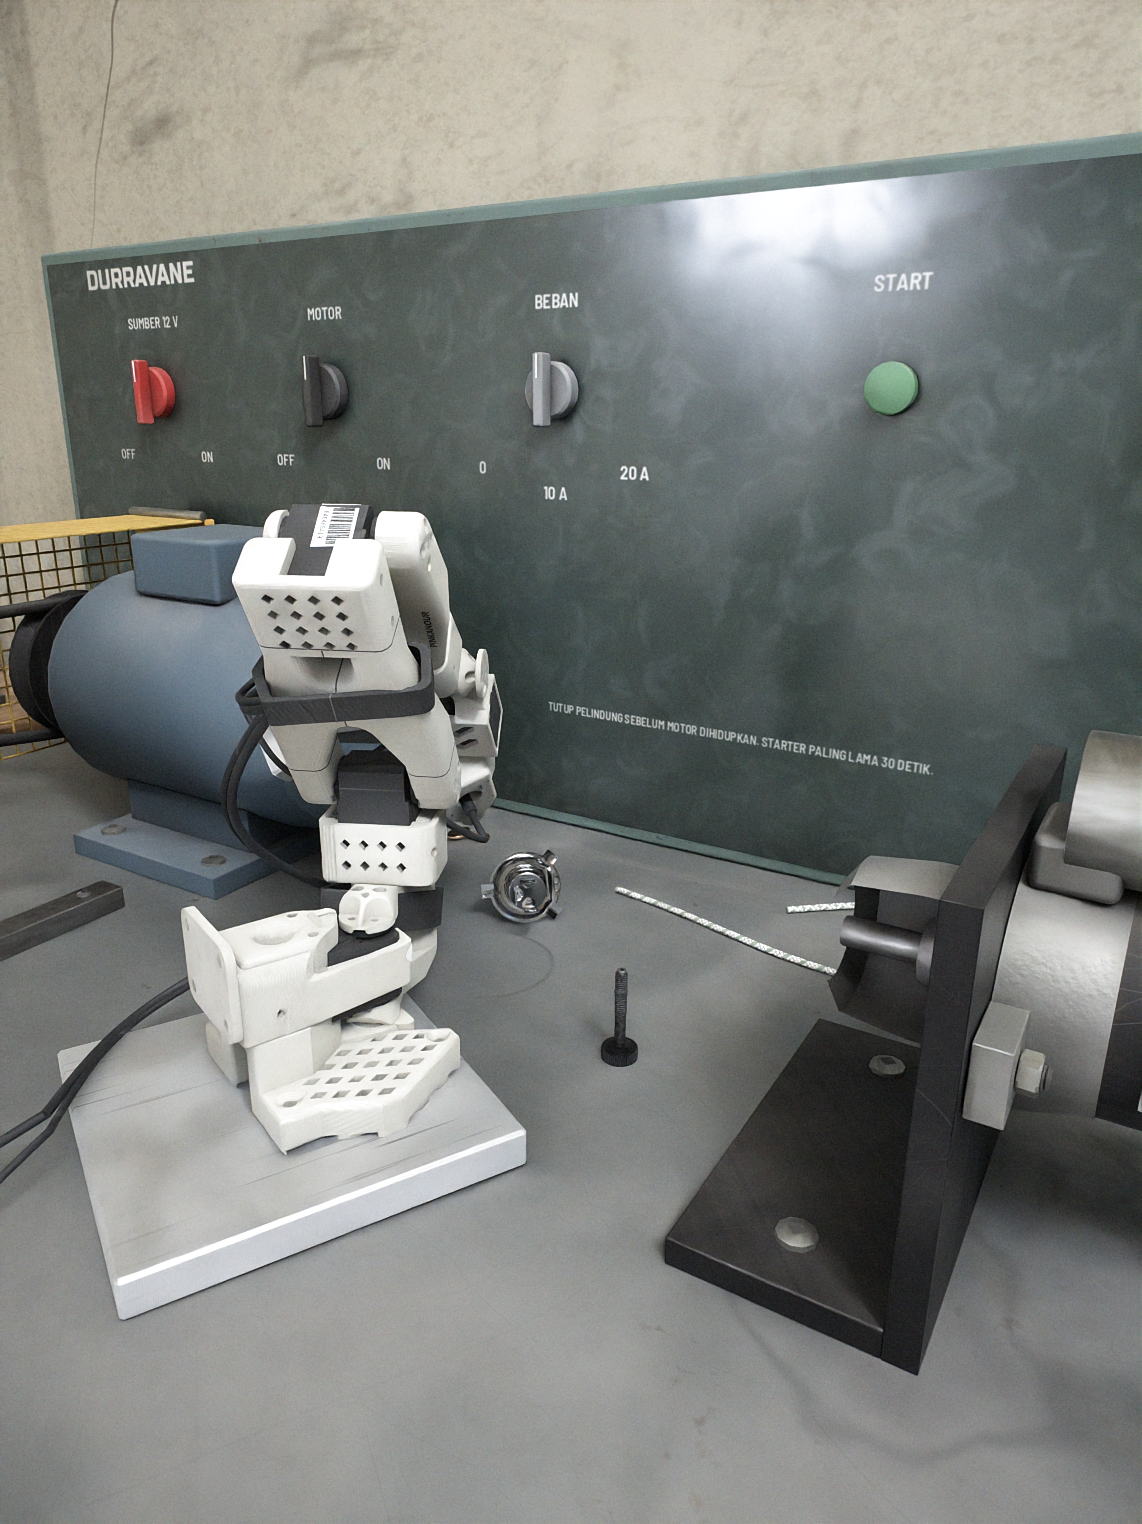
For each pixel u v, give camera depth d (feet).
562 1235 1.295
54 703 2.354
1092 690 1.884
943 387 1.881
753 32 2.229
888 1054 1.596
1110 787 1.056
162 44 3.053
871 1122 1.443
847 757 2.156
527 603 2.463
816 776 2.202
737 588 2.183
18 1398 1.078
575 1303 1.197
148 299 2.840
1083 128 1.977
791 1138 1.410
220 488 2.886
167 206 3.206
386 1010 1.507
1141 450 1.750
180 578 2.211
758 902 2.178
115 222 3.336
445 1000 1.809
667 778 2.391
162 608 2.250
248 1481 0.996
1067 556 1.849
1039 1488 0.994
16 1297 1.200
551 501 2.358
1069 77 1.968
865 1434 1.045
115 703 2.240
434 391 2.442
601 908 2.148
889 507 1.983
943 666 2.008
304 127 2.875
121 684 2.221
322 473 2.683
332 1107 1.358
